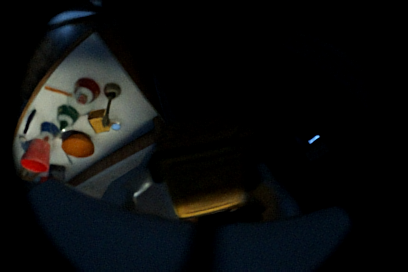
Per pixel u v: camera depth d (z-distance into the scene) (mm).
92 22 462
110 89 239
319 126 723
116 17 524
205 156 54
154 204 306
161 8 603
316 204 1406
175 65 1065
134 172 62
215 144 52
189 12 695
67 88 189
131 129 405
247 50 1184
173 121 819
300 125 952
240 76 1504
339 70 468
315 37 614
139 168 65
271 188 61
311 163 946
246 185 70
